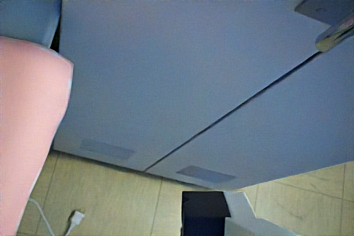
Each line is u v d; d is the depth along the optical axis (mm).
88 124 818
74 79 605
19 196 388
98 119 773
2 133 387
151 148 902
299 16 361
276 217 1314
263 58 442
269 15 368
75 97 680
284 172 875
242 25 391
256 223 81
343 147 657
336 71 438
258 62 452
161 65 505
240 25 392
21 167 389
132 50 483
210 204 90
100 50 499
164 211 1224
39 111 406
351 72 434
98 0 398
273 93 519
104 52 502
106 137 887
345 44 388
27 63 407
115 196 1196
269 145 721
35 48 413
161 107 646
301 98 517
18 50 408
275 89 507
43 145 414
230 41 422
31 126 399
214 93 554
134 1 388
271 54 431
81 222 1154
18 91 399
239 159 846
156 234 1201
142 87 584
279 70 460
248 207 89
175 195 1244
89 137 916
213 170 986
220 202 91
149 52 479
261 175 940
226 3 364
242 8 366
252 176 966
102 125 806
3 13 419
